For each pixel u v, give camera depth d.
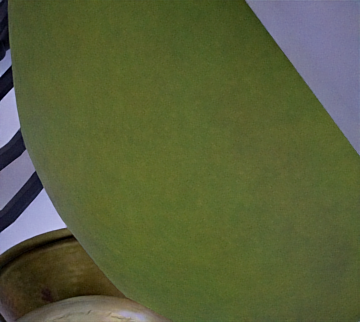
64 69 0.095
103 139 0.094
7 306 0.212
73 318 0.179
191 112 0.088
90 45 0.091
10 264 0.206
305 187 0.089
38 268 0.203
